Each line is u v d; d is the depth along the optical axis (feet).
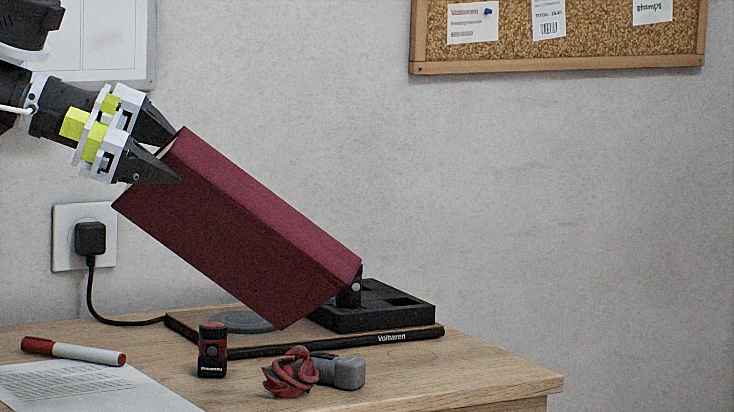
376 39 8.062
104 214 7.497
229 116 7.750
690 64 8.972
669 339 9.307
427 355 7.144
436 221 8.412
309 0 7.849
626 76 8.842
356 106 8.071
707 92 9.134
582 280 8.934
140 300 7.690
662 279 9.207
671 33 8.898
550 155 8.688
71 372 6.696
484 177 8.509
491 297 8.660
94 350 6.812
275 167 7.913
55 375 6.650
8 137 7.250
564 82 8.651
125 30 7.384
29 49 5.709
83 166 5.638
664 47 8.891
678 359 9.365
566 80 8.656
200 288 7.829
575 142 8.753
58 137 5.801
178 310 7.671
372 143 8.151
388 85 8.139
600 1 8.633
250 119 7.805
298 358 6.518
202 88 7.659
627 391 9.222
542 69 8.504
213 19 7.626
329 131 8.022
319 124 7.989
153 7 7.431
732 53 9.173
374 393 6.610
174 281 7.757
